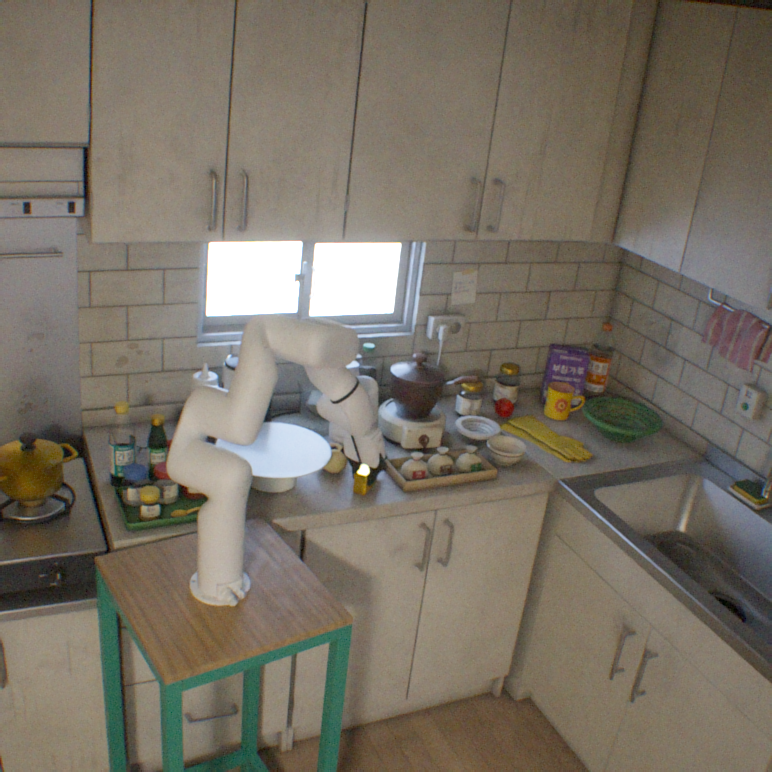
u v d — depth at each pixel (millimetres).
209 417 1649
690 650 2050
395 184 2162
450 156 2195
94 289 2260
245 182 1957
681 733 2091
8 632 1922
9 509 2047
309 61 1940
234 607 1721
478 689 2809
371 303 2719
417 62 2051
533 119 2252
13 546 1918
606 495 2462
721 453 2627
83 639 2018
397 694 2573
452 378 2893
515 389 2840
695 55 2192
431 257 2665
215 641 1622
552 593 2569
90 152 1830
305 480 2282
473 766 2533
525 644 2731
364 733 2608
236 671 1612
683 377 2770
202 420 1658
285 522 2106
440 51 2064
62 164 1826
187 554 1864
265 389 1655
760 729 1859
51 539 1963
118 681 1939
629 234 2496
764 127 2015
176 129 1877
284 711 2402
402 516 2285
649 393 2924
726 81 2107
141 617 1655
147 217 1931
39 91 1721
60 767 2147
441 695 2741
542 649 2638
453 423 2708
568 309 2985
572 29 2189
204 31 1814
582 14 2182
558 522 2518
